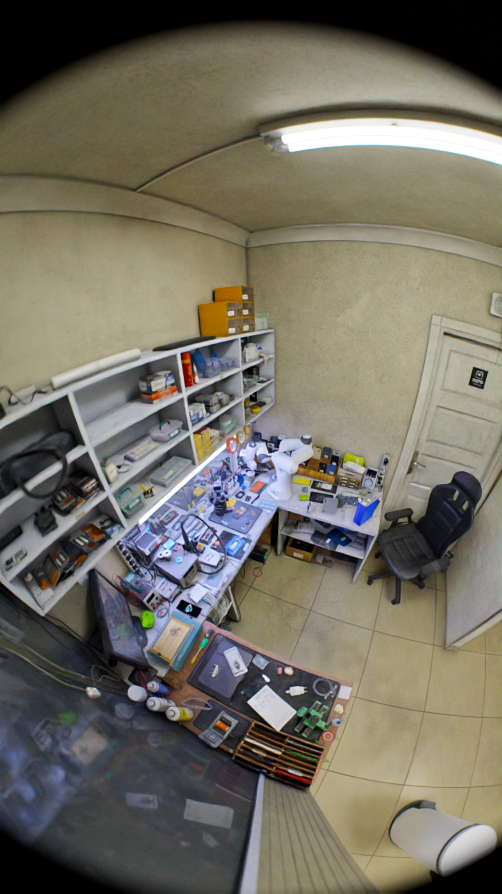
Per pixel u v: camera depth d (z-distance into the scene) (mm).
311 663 1551
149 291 990
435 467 1871
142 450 1091
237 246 1428
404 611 1814
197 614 1248
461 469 1750
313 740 683
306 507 1975
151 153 365
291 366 1966
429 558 1722
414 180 459
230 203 875
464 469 1735
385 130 214
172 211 830
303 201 852
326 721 755
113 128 195
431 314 1256
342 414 1993
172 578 1376
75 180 357
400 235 1027
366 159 414
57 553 803
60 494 795
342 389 1877
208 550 1645
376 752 892
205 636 1125
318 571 2272
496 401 1336
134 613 1226
